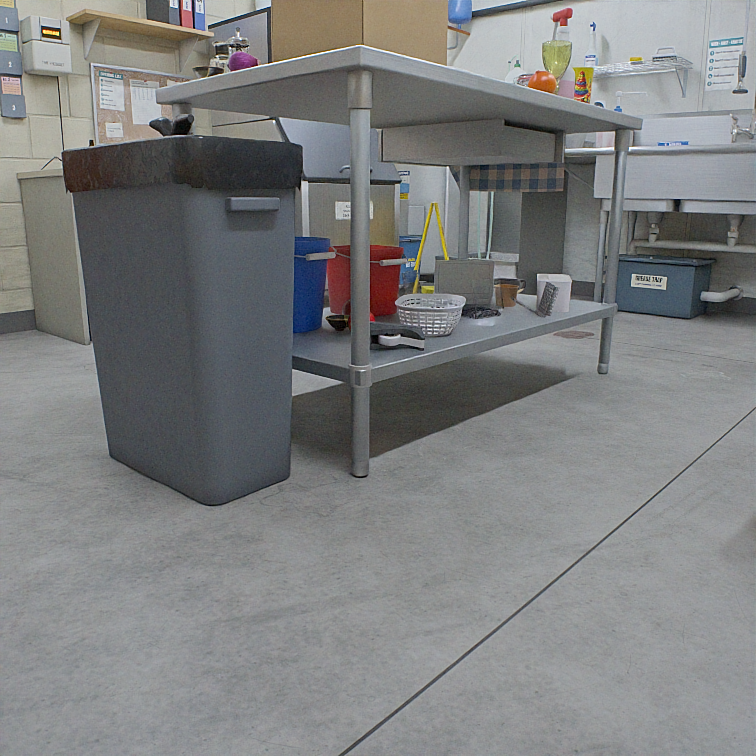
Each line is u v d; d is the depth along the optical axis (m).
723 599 1.051
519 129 2.143
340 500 1.412
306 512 1.356
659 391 2.242
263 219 1.312
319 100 1.694
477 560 1.176
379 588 1.089
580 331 3.284
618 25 4.046
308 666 0.901
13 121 3.017
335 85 1.472
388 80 1.408
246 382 1.364
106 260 1.426
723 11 3.642
